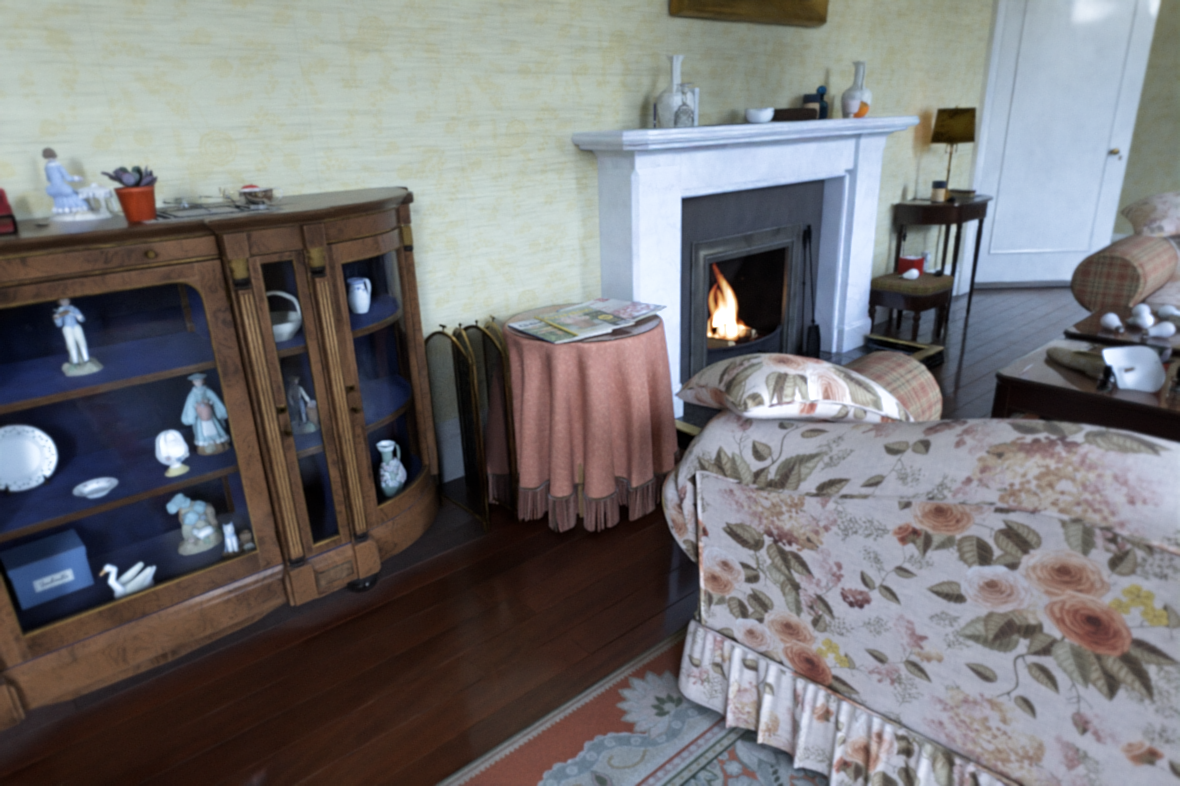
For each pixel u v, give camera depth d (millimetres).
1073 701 1167
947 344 4424
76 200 1857
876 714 1440
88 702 1874
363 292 2307
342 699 1853
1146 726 1103
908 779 1416
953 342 4457
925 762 1385
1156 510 1010
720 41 3383
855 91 3844
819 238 4169
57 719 1824
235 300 1829
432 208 2659
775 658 1597
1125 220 6342
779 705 1598
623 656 1964
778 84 3716
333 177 2406
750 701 1663
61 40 1883
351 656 2002
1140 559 1040
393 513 2328
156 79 2033
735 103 3547
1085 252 5587
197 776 1647
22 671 1744
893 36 4266
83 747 1737
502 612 2158
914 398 1997
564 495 2518
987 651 1240
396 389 2523
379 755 1684
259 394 1902
